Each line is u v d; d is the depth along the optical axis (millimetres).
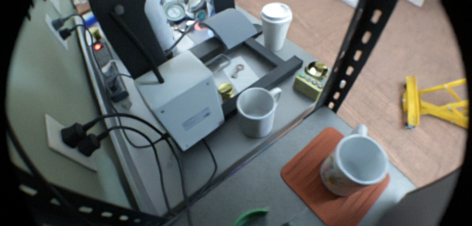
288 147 420
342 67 370
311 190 364
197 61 343
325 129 431
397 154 1283
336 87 411
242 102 456
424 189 267
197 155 468
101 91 561
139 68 336
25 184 120
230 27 417
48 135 258
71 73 501
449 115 1302
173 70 336
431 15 2156
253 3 2420
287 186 377
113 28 266
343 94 405
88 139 326
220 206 367
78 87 499
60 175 242
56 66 424
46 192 139
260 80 526
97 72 644
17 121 205
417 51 1804
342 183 304
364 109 1497
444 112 1321
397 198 343
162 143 492
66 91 411
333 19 2142
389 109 1478
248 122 418
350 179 280
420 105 1377
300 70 587
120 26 256
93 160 350
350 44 323
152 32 309
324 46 1908
